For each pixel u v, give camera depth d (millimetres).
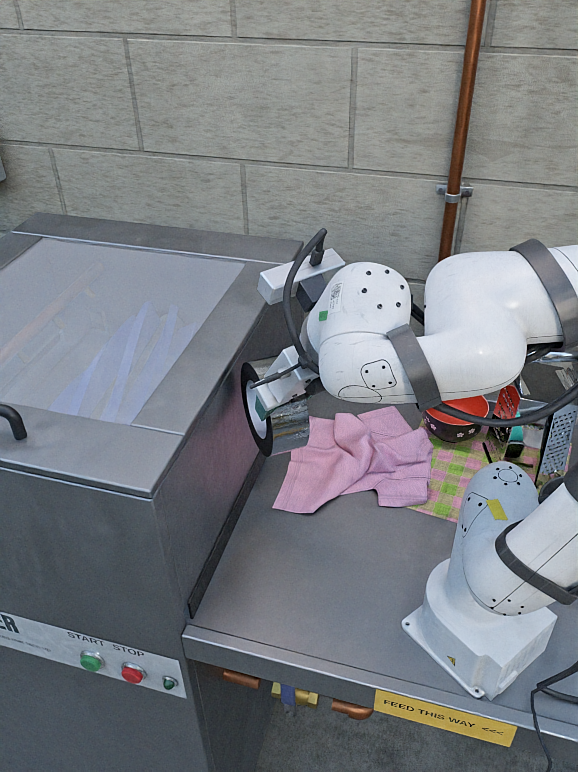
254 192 1269
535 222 1153
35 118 1308
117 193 1356
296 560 964
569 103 1030
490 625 789
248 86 1154
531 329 546
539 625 791
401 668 832
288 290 632
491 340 527
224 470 918
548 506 552
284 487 1074
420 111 1099
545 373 1030
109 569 803
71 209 1412
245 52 1122
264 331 998
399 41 1046
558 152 1076
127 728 1078
